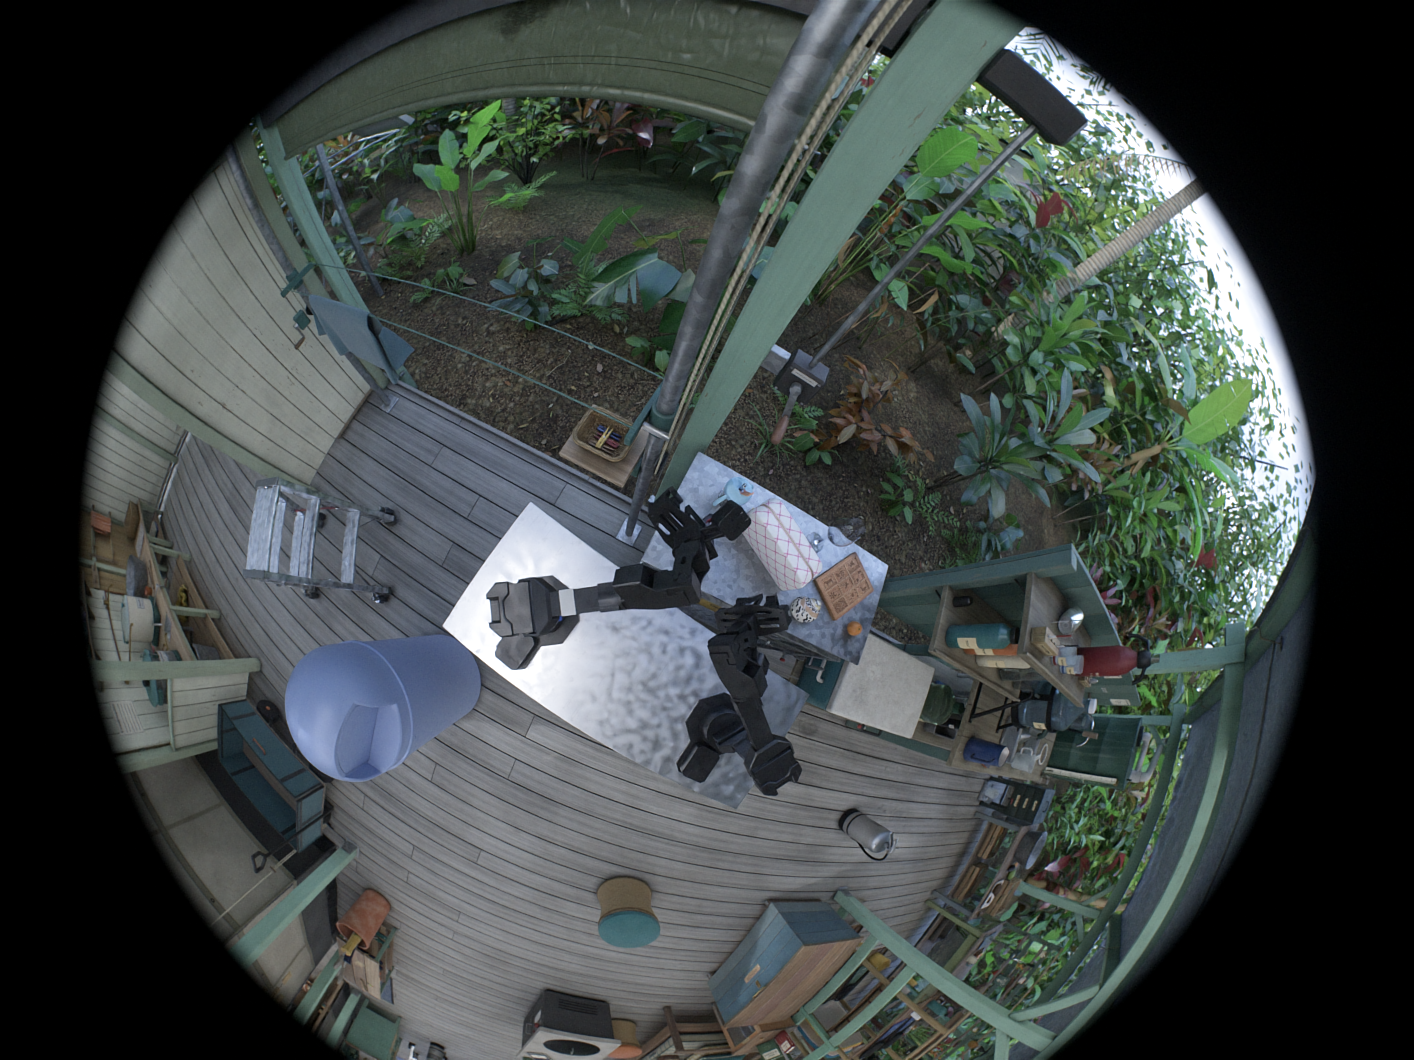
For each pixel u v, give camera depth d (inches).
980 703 48.62
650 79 7.50
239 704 27.44
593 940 50.85
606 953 50.26
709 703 40.97
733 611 26.67
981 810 86.98
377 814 44.76
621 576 19.76
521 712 61.26
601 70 6.68
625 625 40.59
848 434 82.63
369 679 27.29
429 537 62.07
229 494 41.03
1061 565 22.21
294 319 24.45
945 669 75.17
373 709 27.83
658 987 49.17
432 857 46.48
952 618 36.52
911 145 7.11
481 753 57.04
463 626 35.55
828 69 3.27
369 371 54.42
